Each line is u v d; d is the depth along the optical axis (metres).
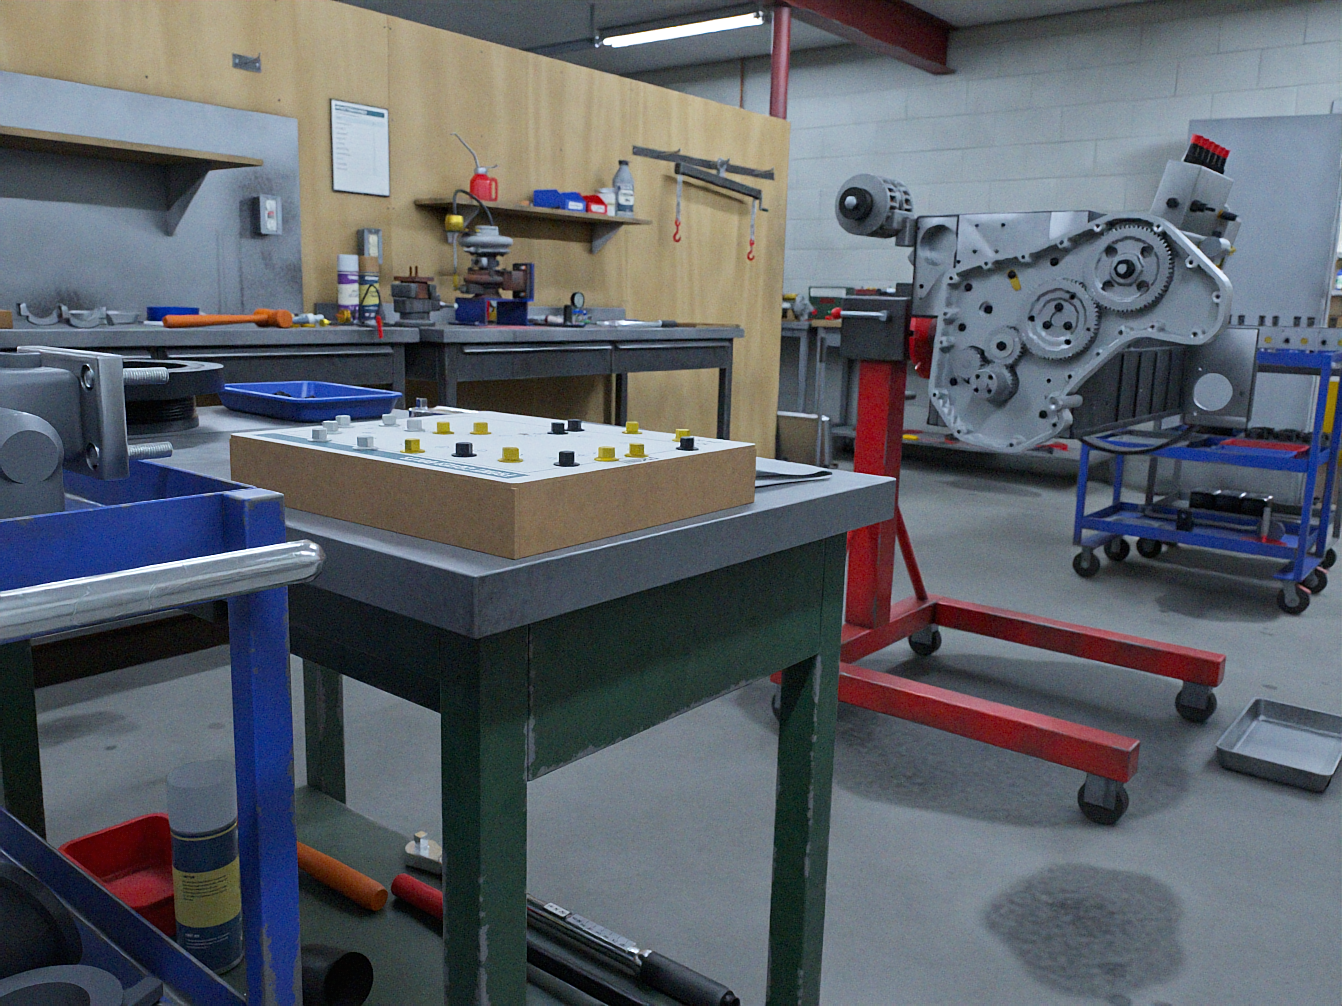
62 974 0.690
